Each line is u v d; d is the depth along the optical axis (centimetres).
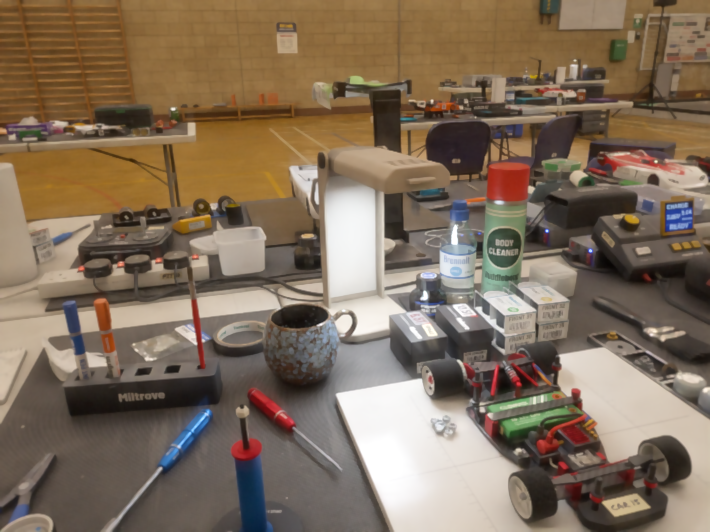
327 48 1192.3
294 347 68.1
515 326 78.1
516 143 766.9
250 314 93.5
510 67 1316.7
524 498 48.9
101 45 1079.3
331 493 54.5
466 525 48.9
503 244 89.1
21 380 76.3
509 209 87.0
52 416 67.6
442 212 152.2
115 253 114.2
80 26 1060.0
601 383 69.4
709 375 72.8
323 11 1165.9
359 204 88.5
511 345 78.6
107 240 119.3
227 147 794.4
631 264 100.3
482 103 423.8
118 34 1080.9
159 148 800.1
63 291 101.4
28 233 111.6
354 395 68.2
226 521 50.2
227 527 49.6
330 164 80.9
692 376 68.2
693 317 88.7
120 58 1095.0
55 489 55.9
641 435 59.9
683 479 52.2
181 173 614.2
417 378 73.7
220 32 1127.1
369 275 93.3
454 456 57.4
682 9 1387.0
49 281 100.7
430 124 369.4
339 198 86.8
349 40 1198.9
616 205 122.4
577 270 108.9
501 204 87.2
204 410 65.0
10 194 105.9
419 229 135.7
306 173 151.0
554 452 55.3
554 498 47.6
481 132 338.7
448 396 67.5
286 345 68.2
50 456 59.2
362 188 87.8
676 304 92.5
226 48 1139.8
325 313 74.5
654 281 100.0
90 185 563.6
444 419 62.1
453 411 64.6
